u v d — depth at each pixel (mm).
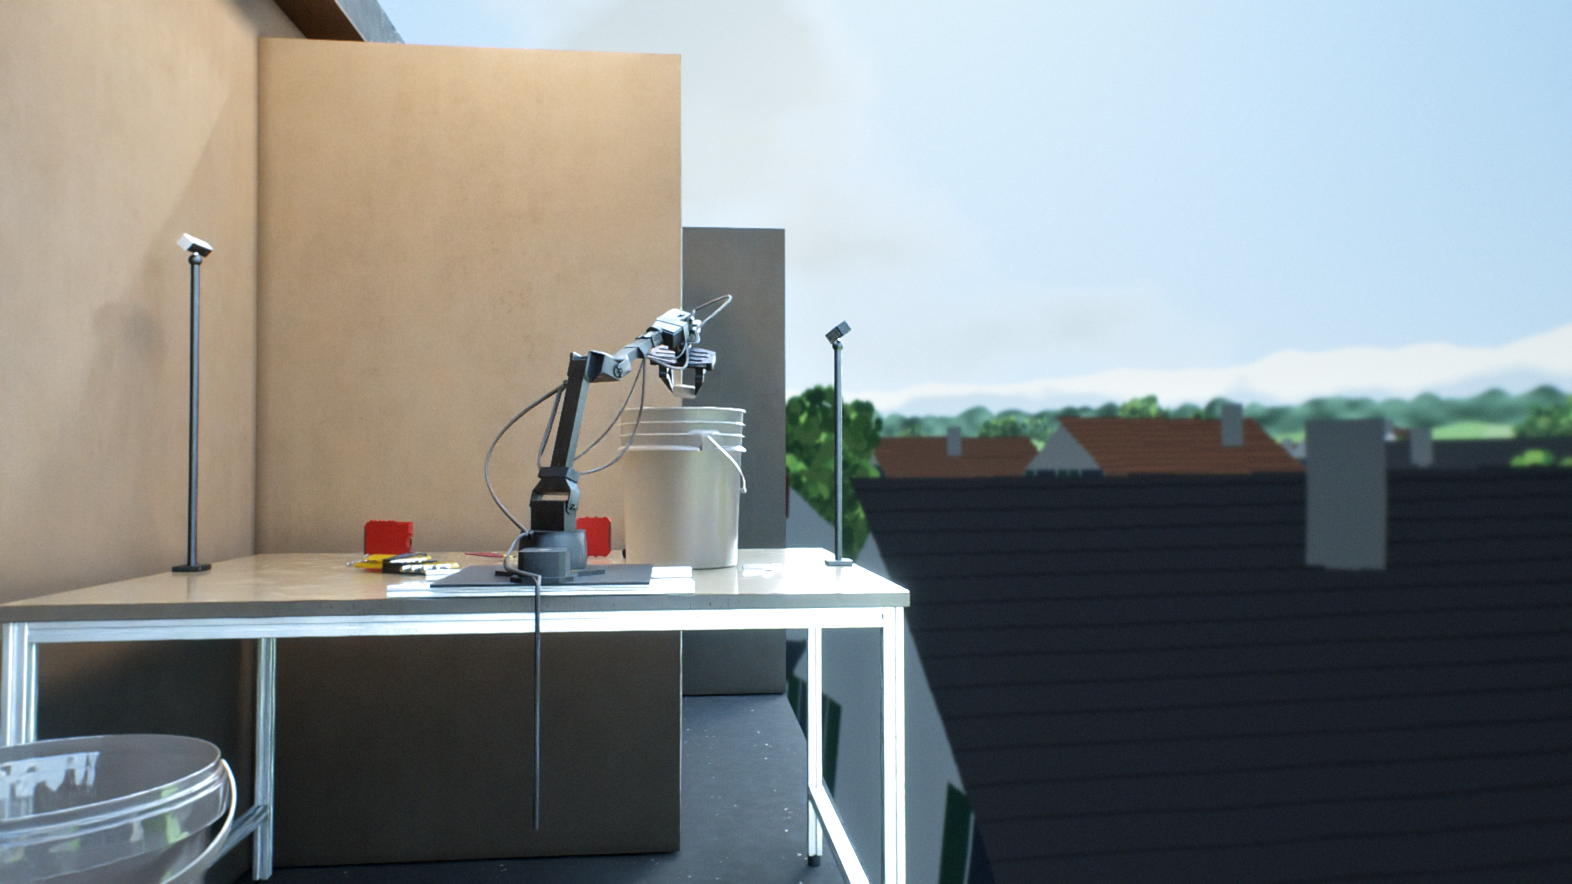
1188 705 13865
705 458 2429
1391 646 12388
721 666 5377
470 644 3108
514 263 3145
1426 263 12196
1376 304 12658
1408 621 12283
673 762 3151
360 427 3095
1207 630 13883
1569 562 11196
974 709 15458
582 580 1923
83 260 2207
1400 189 12279
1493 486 11784
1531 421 11505
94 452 2245
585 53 3178
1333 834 12415
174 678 2594
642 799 3140
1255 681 13395
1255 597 13526
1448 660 11934
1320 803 12581
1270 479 13548
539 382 3143
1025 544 15533
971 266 15814
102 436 2275
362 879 2979
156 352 2502
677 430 2412
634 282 3174
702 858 3120
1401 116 12160
